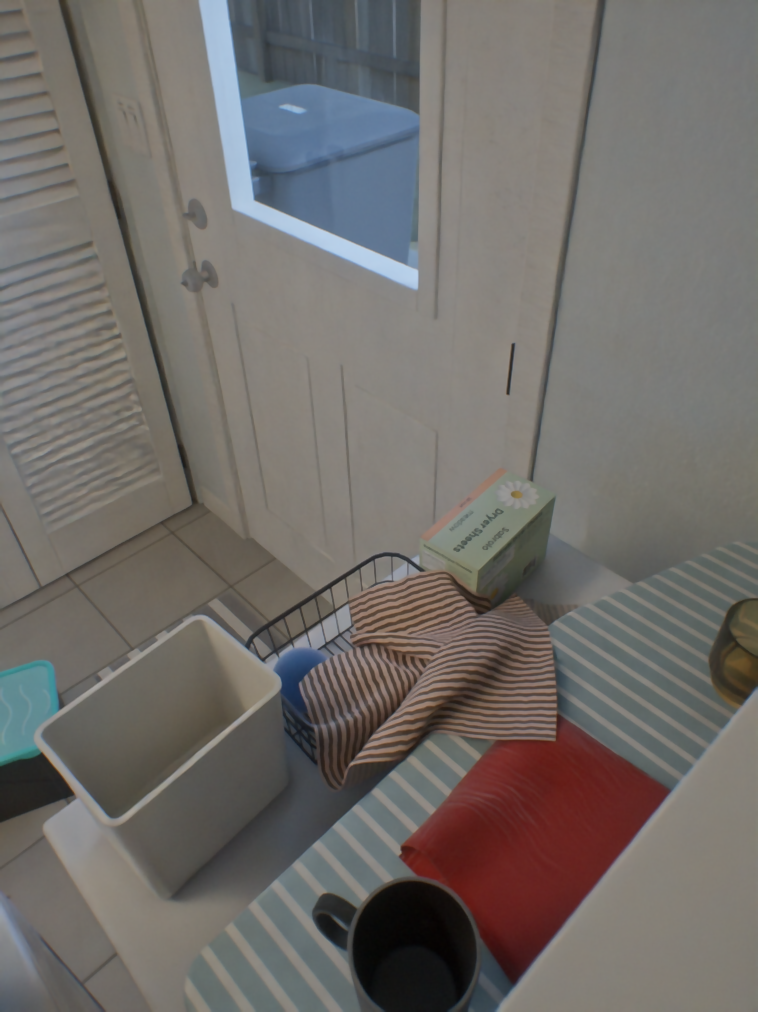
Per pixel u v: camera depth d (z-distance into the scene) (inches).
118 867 27.81
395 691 28.83
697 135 32.60
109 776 27.95
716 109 31.59
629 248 37.39
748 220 32.71
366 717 28.10
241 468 87.19
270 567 92.21
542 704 27.65
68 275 74.64
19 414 78.42
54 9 63.24
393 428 60.45
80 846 28.42
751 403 36.60
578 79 34.70
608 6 32.82
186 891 27.11
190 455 96.01
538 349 44.10
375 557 34.30
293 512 82.60
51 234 71.43
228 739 24.50
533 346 44.27
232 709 30.62
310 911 23.07
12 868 66.33
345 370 61.89
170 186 66.58
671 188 34.47
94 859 28.05
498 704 28.06
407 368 55.23
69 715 25.16
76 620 86.83
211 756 24.21
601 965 9.59
